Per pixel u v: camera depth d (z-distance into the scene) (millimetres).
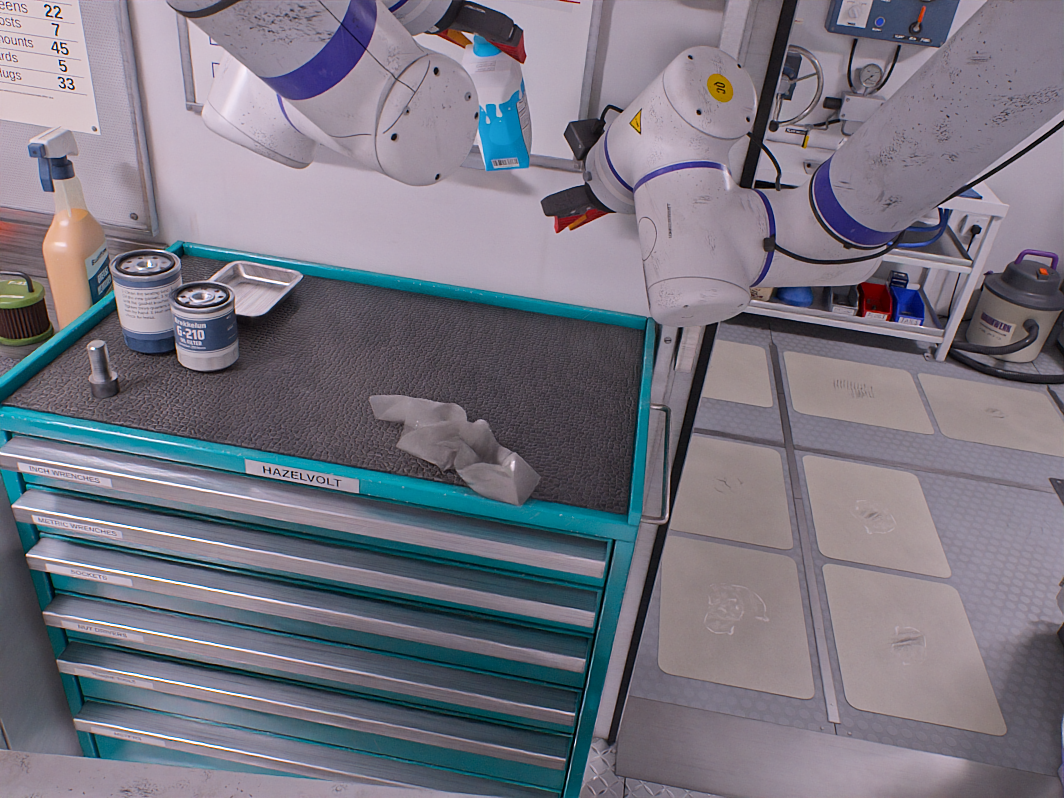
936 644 2187
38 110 1266
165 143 1286
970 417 3128
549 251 1290
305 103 613
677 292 830
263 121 729
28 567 1156
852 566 2399
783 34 1081
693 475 2664
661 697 1963
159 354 1116
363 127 634
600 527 952
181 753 1307
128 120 1255
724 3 1082
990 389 3316
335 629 1111
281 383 1091
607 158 933
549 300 1332
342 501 977
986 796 1837
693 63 827
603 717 1821
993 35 615
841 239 830
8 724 1170
